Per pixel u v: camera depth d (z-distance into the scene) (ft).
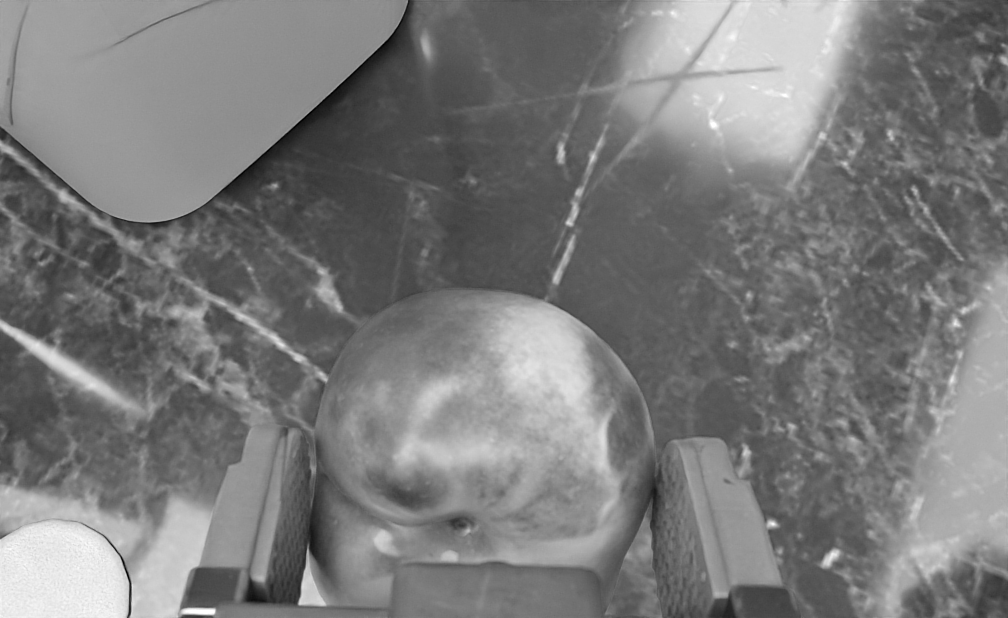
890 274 1.161
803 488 1.114
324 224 1.204
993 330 1.142
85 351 1.184
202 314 1.187
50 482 1.153
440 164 1.214
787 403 1.135
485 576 0.483
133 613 1.118
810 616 1.085
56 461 1.158
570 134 1.215
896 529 1.100
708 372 1.146
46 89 0.839
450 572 0.485
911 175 1.185
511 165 1.210
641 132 1.211
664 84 1.223
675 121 1.212
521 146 1.214
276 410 1.159
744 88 1.217
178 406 1.165
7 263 1.212
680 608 0.676
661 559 0.732
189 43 0.902
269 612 0.555
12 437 1.166
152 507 1.142
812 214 1.180
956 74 1.209
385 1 1.143
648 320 1.162
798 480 1.116
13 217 1.224
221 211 1.214
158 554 1.130
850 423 1.127
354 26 1.129
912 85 1.209
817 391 1.136
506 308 0.723
